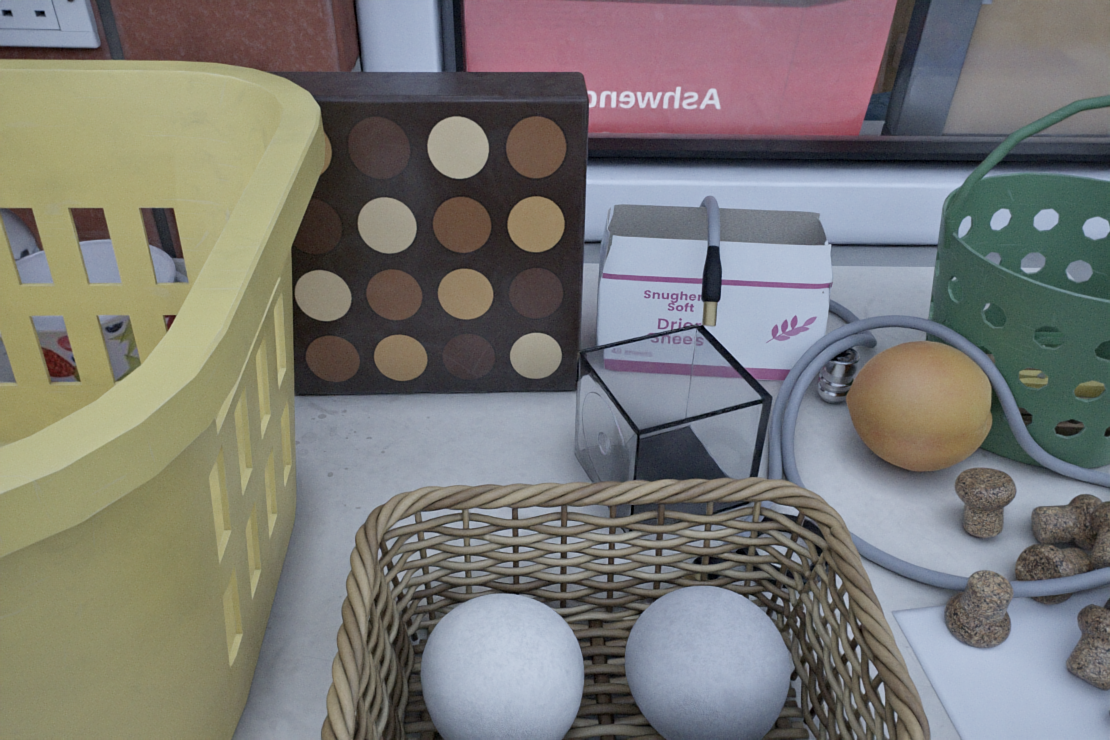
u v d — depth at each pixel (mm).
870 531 517
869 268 755
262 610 440
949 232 536
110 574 281
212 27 649
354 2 694
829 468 559
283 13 643
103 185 483
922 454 523
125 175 481
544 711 360
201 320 278
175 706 346
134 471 245
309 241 541
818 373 637
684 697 359
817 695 413
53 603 270
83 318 520
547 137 511
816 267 578
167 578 308
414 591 440
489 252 551
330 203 528
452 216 536
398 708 407
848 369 589
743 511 440
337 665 348
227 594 469
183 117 467
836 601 398
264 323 394
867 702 369
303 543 503
